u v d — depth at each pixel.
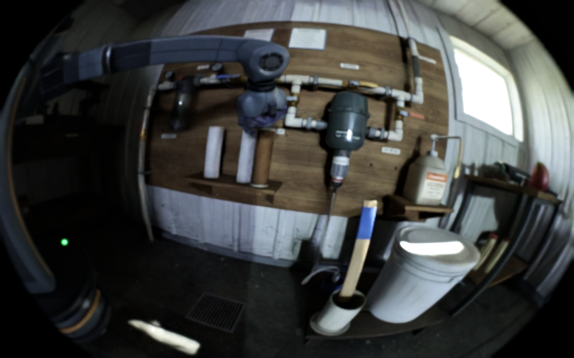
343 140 0.582
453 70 0.578
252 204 0.838
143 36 0.725
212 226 0.934
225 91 0.745
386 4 0.508
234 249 0.932
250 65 0.250
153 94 0.705
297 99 0.632
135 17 0.572
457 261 0.293
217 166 0.708
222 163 0.815
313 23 0.615
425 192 0.575
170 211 0.942
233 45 0.247
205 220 0.936
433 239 0.442
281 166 0.787
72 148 0.497
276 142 0.769
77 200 0.721
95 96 0.749
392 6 0.518
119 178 0.980
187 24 0.689
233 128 0.777
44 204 0.422
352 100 0.551
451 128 0.684
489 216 0.730
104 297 0.263
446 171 0.552
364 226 0.440
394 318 0.355
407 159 0.716
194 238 0.977
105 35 0.450
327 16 0.618
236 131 0.778
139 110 0.856
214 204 0.907
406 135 0.696
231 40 0.233
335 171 0.647
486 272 0.412
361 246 0.428
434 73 0.598
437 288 0.293
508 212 0.691
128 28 0.628
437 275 0.293
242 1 0.621
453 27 0.464
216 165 0.701
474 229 0.761
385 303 0.394
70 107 0.591
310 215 0.858
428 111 0.655
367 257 0.874
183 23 0.691
